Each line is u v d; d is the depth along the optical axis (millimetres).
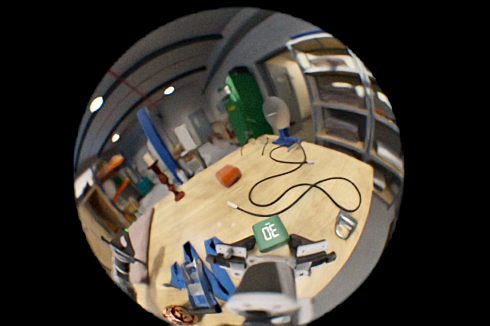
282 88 1738
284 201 250
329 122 798
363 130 503
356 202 125
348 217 118
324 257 58
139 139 3921
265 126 2183
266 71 1431
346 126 596
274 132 2468
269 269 55
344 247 80
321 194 209
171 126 4776
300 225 181
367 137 347
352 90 252
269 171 371
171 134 4969
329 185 212
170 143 5084
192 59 1675
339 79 388
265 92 1779
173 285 109
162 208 450
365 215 83
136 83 979
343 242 90
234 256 102
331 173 235
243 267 83
